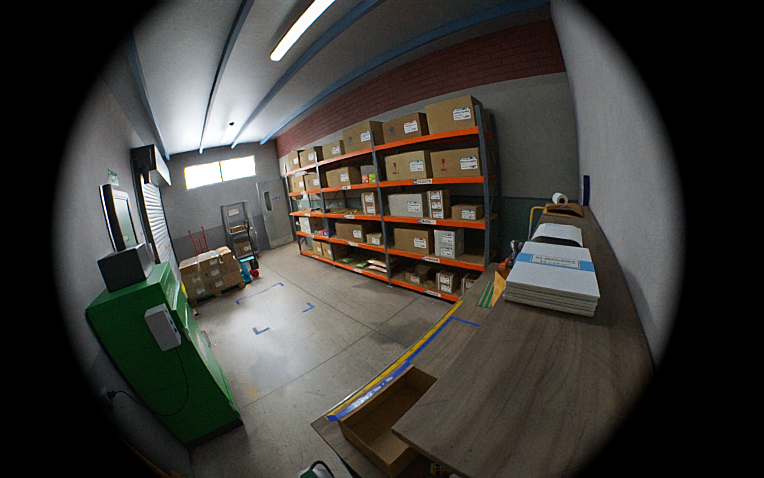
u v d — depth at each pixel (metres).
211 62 1.699
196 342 1.212
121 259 0.882
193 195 5.042
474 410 0.201
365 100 3.517
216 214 5.576
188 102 2.359
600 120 0.560
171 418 0.918
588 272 0.328
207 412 1.108
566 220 0.830
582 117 1.021
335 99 4.033
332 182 3.959
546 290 0.332
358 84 3.420
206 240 5.439
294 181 5.021
